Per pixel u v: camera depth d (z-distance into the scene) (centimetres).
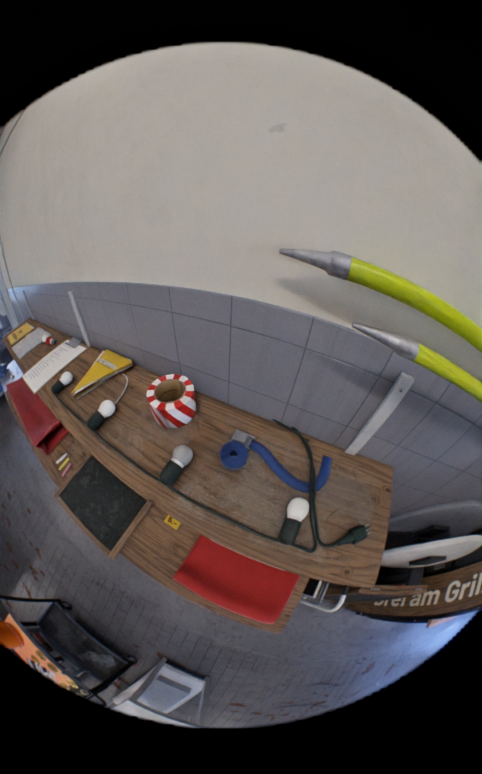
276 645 66.1
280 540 30.1
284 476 41.4
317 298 29.5
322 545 29.6
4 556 73.8
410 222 13.9
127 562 117.9
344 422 41.1
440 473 32.2
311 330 32.8
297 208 21.6
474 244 7.9
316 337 33.1
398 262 18.9
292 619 84.0
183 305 42.5
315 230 22.7
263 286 32.7
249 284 33.7
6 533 95.5
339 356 32.9
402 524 50.7
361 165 12.2
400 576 41.9
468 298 13.6
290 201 21.2
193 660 55.4
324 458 44.0
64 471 74.2
